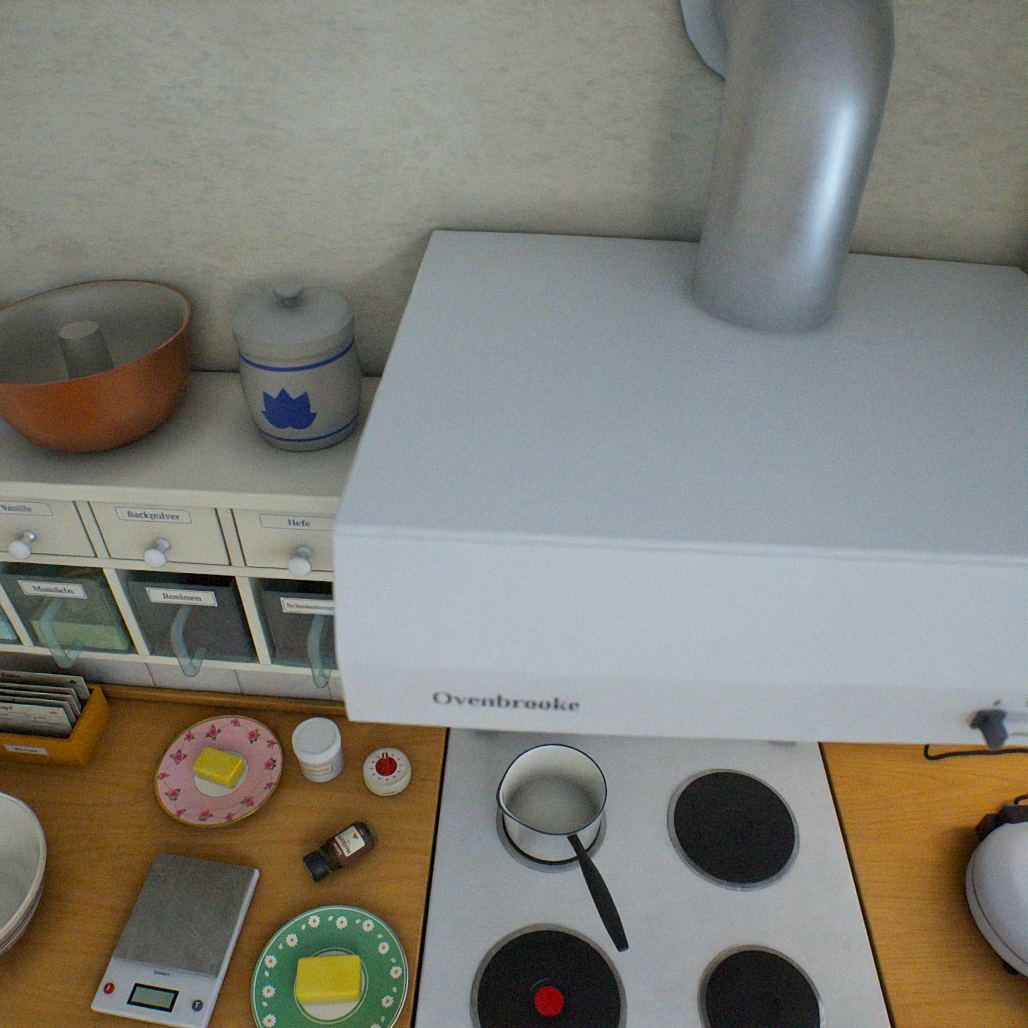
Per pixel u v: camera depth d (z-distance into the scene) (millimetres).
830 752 1247
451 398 538
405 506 450
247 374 729
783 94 525
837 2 500
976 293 709
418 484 465
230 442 788
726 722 483
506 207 773
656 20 659
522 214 777
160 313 835
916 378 580
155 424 771
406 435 503
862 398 554
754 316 626
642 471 480
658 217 772
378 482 466
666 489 467
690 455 494
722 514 451
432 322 623
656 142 725
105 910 1021
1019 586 433
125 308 842
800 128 531
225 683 1271
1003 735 452
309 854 1064
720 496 464
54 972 955
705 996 959
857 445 509
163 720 1262
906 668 451
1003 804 1173
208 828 1122
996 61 660
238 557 797
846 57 507
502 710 484
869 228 765
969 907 1049
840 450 504
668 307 656
